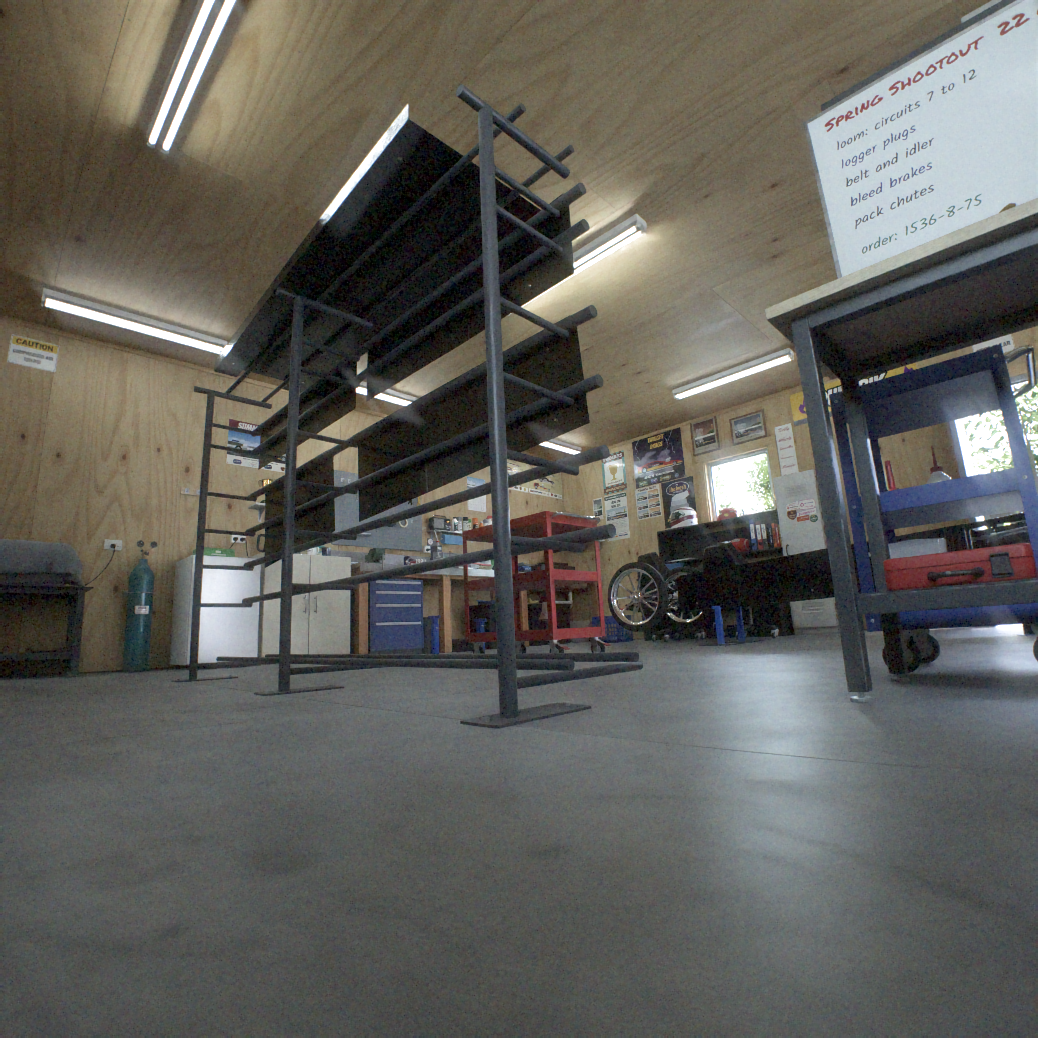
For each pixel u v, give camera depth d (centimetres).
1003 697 102.6
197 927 34.5
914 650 152.1
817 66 238.7
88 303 378.5
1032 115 129.2
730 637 564.5
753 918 33.0
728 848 44.0
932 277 109.2
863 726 87.4
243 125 255.6
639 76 242.9
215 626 406.1
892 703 106.7
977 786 53.5
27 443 387.1
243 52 221.1
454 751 87.5
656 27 221.0
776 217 336.5
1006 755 63.4
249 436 505.8
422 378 534.4
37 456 390.3
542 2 209.8
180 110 235.7
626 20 217.9
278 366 293.7
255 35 214.7
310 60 227.3
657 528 698.1
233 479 489.3
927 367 154.2
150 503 439.1
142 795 66.3
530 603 661.3
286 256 350.9
